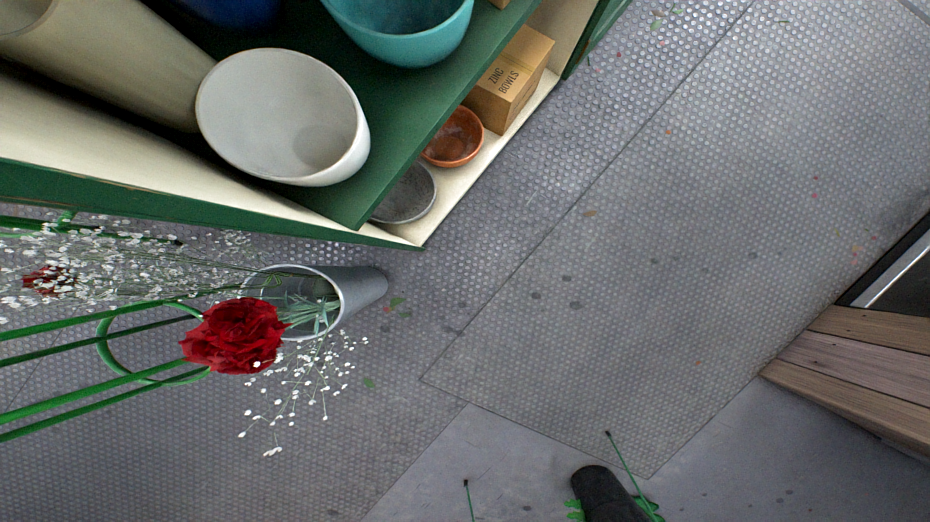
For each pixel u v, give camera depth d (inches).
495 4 10.52
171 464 33.49
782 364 33.56
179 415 32.51
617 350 33.61
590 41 21.10
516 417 34.46
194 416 32.62
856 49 29.21
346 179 10.48
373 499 35.64
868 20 28.80
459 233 30.59
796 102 29.81
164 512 34.51
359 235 11.97
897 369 26.11
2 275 29.04
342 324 31.65
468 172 25.17
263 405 32.81
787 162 30.83
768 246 32.35
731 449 37.01
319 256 30.27
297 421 33.35
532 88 22.49
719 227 31.69
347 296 19.14
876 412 25.17
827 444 37.62
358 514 35.90
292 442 33.77
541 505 37.03
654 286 32.49
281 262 30.18
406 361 32.76
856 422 34.87
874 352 28.13
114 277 10.05
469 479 35.83
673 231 31.51
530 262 31.31
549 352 33.23
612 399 34.69
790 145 30.54
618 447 35.88
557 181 30.17
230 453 33.62
